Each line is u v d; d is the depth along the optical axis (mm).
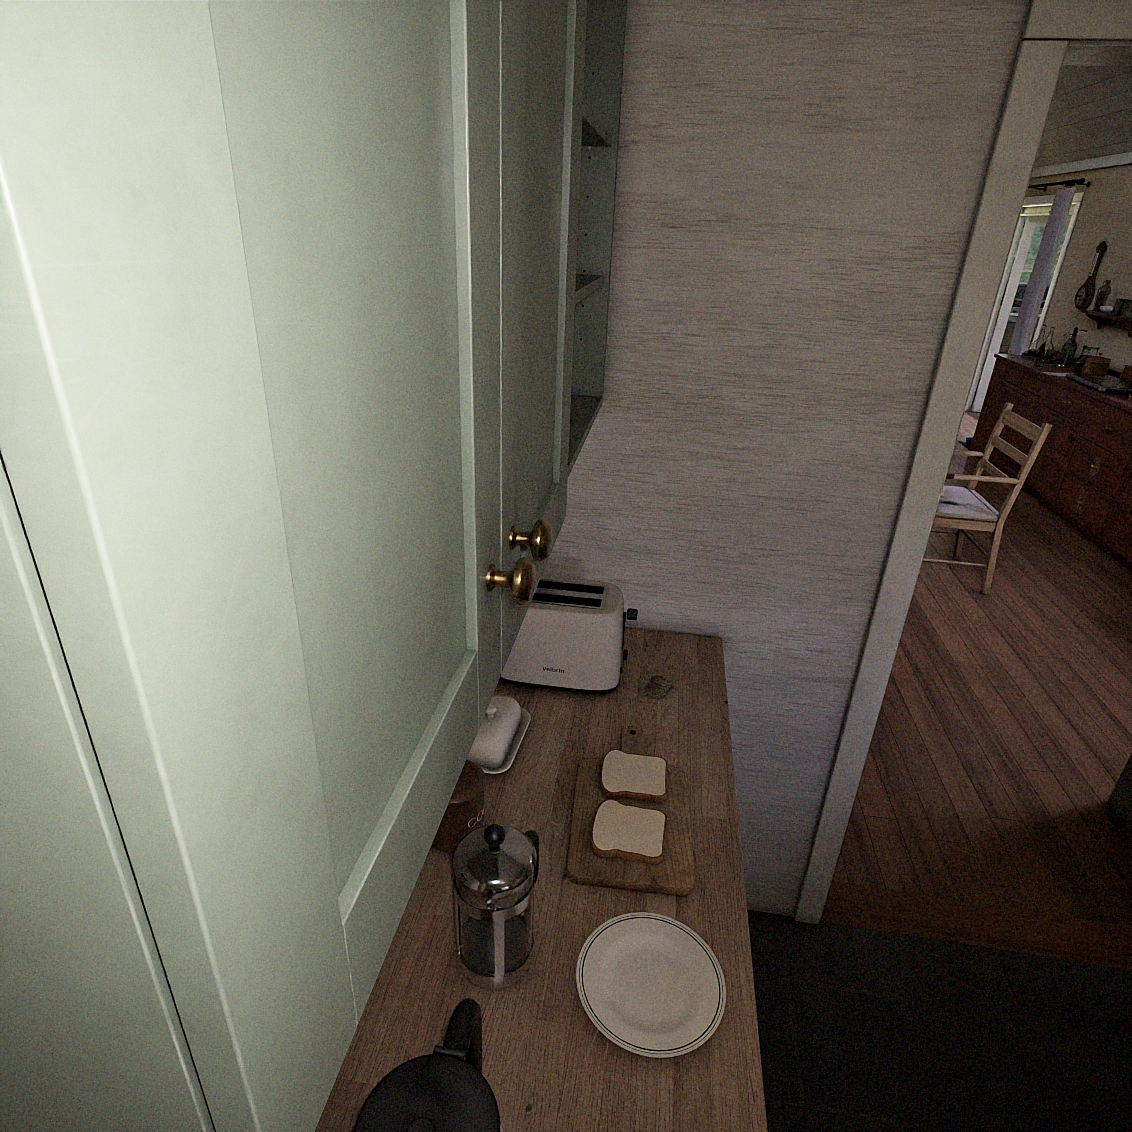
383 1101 583
